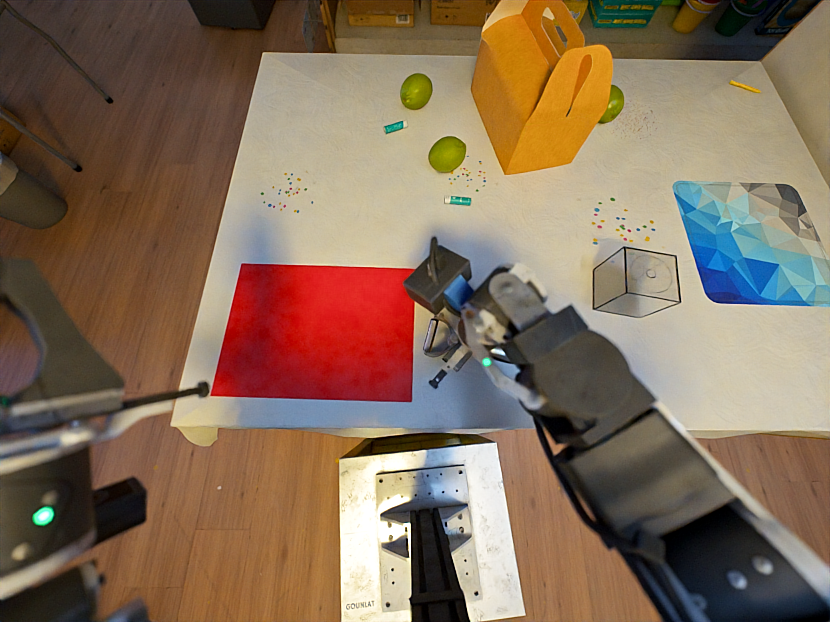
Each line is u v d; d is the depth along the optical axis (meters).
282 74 0.652
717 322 0.481
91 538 0.156
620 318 0.481
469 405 0.436
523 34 0.512
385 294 0.485
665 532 0.189
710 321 0.482
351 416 0.428
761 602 0.151
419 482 0.639
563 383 0.198
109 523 0.201
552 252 0.518
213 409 0.429
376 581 0.592
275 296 0.481
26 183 1.244
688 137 0.607
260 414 0.428
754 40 1.639
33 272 0.159
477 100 0.614
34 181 1.282
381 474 0.644
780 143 0.605
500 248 0.520
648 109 0.631
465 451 0.669
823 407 0.441
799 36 0.639
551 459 0.242
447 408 0.434
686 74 0.668
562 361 0.204
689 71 0.671
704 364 0.459
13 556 0.128
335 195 0.551
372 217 0.537
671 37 1.639
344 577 0.593
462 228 0.532
